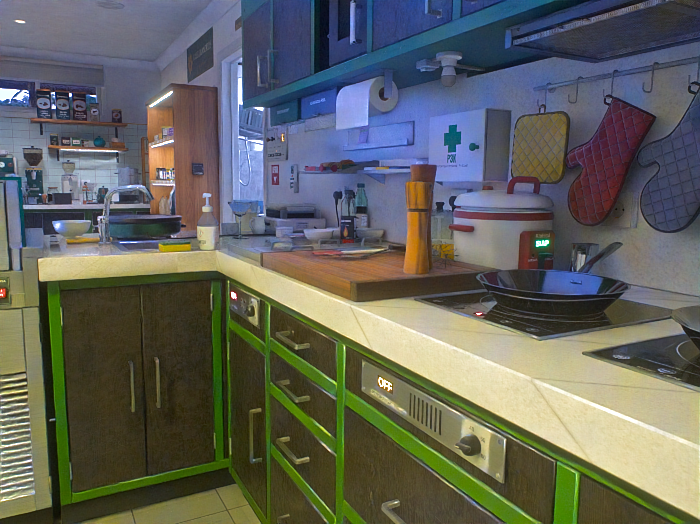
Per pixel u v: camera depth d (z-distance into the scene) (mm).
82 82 5922
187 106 4235
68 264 1742
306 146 2976
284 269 1443
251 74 2577
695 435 542
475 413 839
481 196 1411
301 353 1411
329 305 1186
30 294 1730
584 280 1168
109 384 1872
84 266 1764
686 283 1245
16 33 5062
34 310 1740
